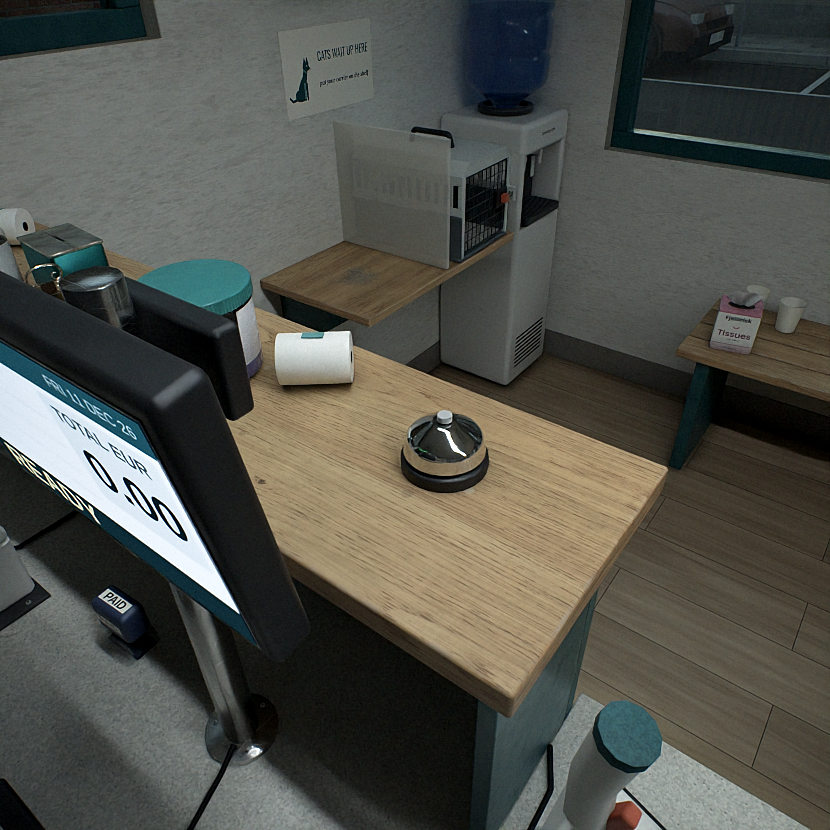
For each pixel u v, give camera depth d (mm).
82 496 481
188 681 782
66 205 1338
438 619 488
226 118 1563
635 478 608
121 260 1043
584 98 2225
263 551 370
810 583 1820
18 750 719
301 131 1758
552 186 2369
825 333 2025
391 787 681
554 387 2618
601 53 2124
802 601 1772
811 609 1751
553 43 2200
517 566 527
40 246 856
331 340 712
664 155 2199
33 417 417
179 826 655
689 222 2214
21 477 1084
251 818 659
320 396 726
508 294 2373
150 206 1486
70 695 770
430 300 2557
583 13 2099
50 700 766
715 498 2096
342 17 1735
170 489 323
